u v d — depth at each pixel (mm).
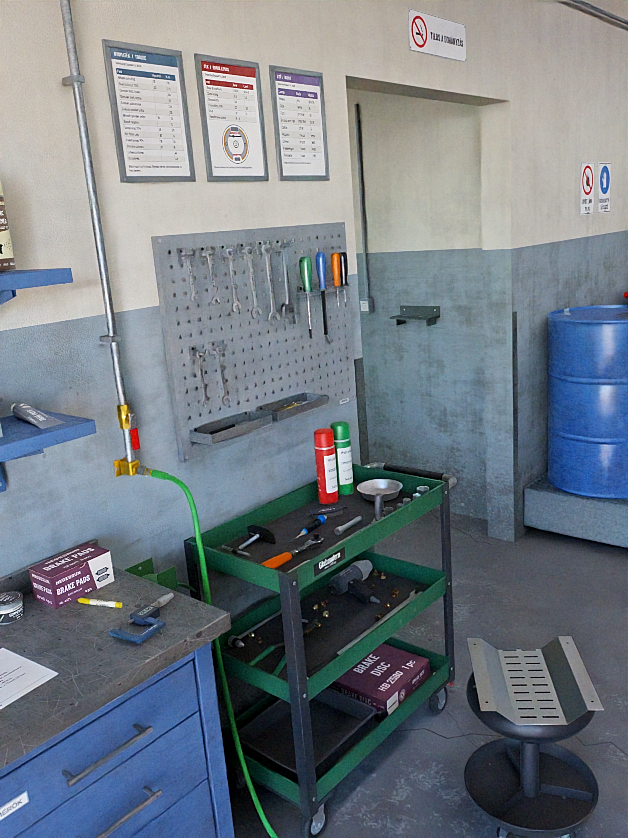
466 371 4052
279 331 2333
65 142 1744
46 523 1812
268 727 2353
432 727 2528
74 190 1774
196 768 1647
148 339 1983
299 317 2397
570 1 3709
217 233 2098
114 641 1533
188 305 2046
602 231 4360
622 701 2585
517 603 3282
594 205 4225
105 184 1836
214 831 1713
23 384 1729
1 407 1694
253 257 2214
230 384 2198
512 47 3312
